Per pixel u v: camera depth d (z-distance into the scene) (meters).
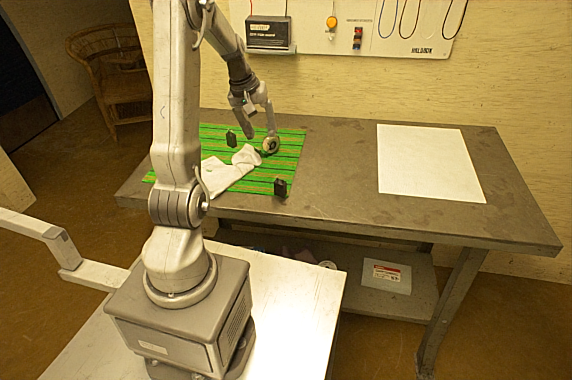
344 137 1.338
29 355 1.620
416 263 1.641
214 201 1.077
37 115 2.989
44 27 3.014
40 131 3.029
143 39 1.424
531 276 1.856
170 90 0.514
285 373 0.730
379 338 1.628
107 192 2.450
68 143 2.932
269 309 0.840
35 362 1.595
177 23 0.495
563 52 1.215
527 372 1.528
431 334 1.399
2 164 2.163
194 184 0.573
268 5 1.246
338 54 1.307
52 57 3.092
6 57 2.739
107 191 2.458
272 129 0.902
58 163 2.720
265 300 0.858
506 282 1.846
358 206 1.048
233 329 0.652
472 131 1.349
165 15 0.496
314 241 1.752
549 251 0.942
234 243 1.753
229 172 1.149
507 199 1.059
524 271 1.843
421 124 1.397
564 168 1.459
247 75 0.789
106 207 2.335
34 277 1.928
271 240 1.763
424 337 1.470
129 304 0.610
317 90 1.426
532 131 1.384
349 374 1.512
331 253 1.693
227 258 0.680
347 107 1.449
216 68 1.444
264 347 0.772
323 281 0.896
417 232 0.983
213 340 0.565
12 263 2.005
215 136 1.353
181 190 0.561
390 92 1.380
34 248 2.082
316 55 1.341
